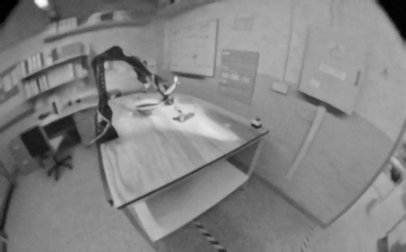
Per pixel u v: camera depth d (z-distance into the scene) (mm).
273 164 1391
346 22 276
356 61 353
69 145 2014
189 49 1667
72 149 1921
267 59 995
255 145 1507
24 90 932
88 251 784
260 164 1538
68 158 1720
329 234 928
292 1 488
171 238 1044
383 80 254
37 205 925
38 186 1146
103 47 1710
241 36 1057
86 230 939
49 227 798
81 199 1201
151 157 701
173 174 616
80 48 1295
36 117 1384
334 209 875
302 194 1178
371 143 494
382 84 275
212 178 1341
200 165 673
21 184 1039
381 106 343
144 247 945
